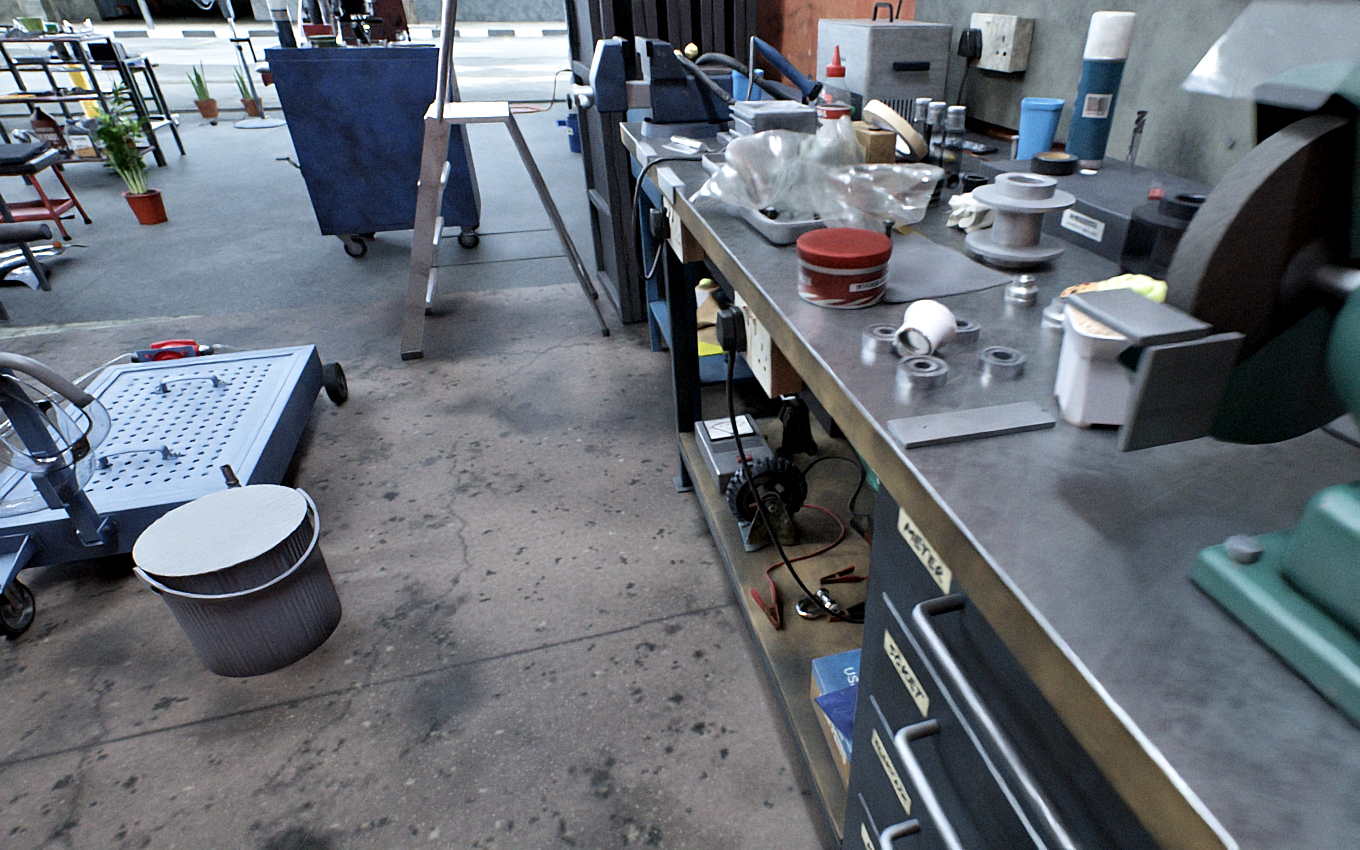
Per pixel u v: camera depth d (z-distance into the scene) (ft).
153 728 4.350
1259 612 1.106
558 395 7.890
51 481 4.761
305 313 9.713
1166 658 1.092
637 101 4.604
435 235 8.431
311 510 4.814
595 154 9.574
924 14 5.236
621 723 4.420
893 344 1.963
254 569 4.357
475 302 10.118
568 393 7.931
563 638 4.984
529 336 9.180
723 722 4.435
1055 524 1.360
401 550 5.727
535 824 3.886
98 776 4.086
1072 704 1.116
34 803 3.949
